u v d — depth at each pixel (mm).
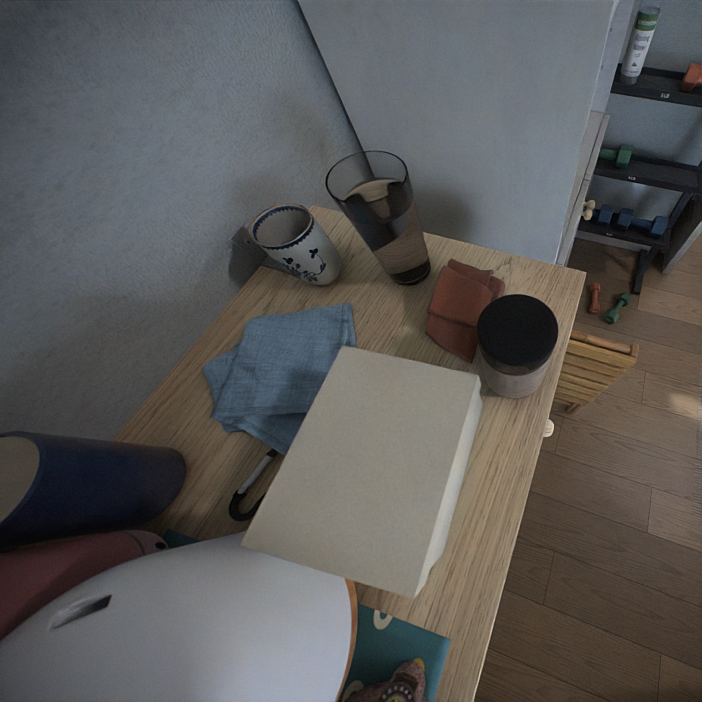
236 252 351
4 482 204
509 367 209
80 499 196
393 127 421
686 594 954
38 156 210
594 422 1187
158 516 252
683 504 1062
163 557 149
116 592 133
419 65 342
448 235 590
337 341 319
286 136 367
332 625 179
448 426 197
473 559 238
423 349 317
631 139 1123
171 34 253
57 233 226
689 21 823
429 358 313
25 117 201
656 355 1309
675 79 864
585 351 640
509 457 271
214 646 127
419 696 193
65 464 191
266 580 158
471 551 240
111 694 118
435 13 297
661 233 1153
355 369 215
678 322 1379
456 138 406
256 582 153
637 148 1143
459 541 243
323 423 198
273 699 133
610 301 1431
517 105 347
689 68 792
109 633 126
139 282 278
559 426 1181
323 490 181
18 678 120
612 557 997
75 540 198
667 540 1016
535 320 218
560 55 295
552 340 211
